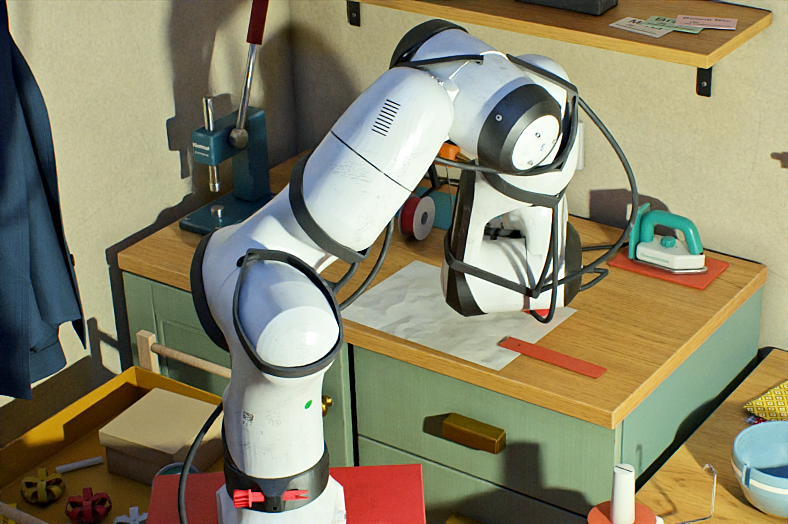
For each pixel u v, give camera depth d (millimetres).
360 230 1718
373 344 2358
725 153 2502
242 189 2732
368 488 2027
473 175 1972
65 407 2661
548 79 1828
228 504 1846
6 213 2236
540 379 2230
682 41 2256
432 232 2650
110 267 2670
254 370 1691
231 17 2774
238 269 1737
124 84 2595
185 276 2539
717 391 2470
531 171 1863
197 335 2589
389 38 2794
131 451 2350
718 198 2541
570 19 2354
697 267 2481
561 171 1884
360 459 2505
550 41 2606
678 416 2360
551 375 2238
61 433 2445
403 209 2598
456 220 2024
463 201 1988
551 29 2331
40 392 2603
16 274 2263
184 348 2621
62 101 2490
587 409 2172
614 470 2039
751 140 2467
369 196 1706
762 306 2572
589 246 2589
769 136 2447
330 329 1678
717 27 2295
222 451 2426
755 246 2536
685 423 2390
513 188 1930
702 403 2429
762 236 2522
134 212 2687
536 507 2329
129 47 2584
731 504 2195
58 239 2355
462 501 2411
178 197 2771
